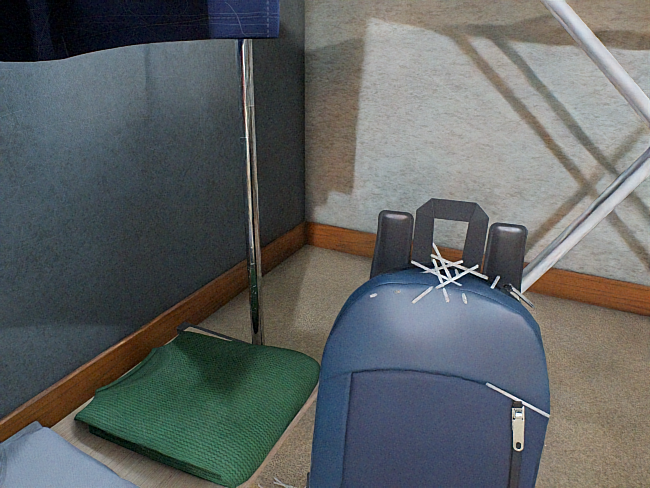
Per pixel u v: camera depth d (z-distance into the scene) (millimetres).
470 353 415
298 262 1435
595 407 858
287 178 1382
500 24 1085
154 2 434
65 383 782
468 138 1216
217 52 994
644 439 781
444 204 454
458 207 451
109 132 785
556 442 779
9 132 630
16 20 528
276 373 713
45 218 707
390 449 447
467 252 466
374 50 1240
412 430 436
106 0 445
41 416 748
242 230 1218
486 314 410
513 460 414
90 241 793
